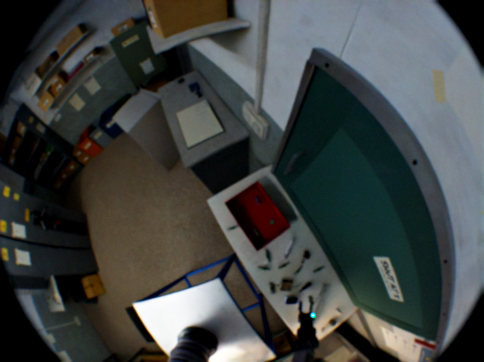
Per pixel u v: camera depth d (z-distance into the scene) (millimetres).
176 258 1389
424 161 101
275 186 683
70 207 1495
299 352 200
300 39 200
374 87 141
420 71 60
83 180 1688
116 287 1163
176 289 1261
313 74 215
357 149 223
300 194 548
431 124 82
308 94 256
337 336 646
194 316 471
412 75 75
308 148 359
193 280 1313
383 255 235
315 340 229
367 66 132
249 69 427
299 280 539
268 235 607
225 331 448
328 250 522
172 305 484
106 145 1896
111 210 1537
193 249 1431
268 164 777
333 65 162
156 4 130
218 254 1421
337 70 162
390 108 127
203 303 500
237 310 492
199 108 823
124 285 1196
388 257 219
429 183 98
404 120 122
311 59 189
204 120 788
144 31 895
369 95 141
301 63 245
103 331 742
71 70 588
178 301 494
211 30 242
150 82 1892
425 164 100
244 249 592
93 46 658
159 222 1517
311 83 232
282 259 575
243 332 448
